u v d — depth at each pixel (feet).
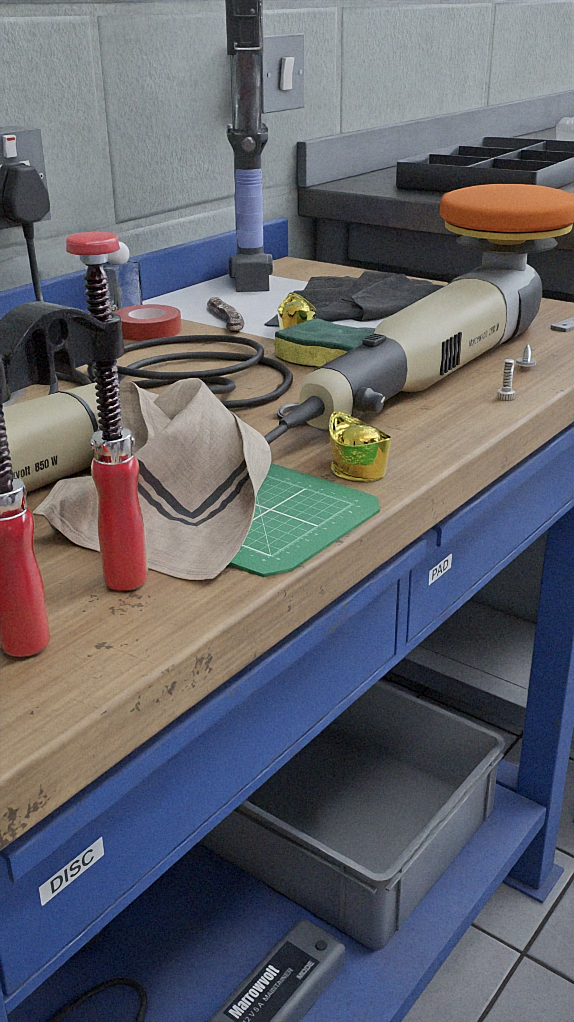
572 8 6.268
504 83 5.842
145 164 3.806
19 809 1.533
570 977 4.249
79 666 1.734
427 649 5.478
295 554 2.056
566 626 3.988
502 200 3.105
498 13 5.575
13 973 1.793
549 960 4.322
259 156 3.766
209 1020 3.385
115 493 1.844
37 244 3.516
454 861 4.133
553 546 3.888
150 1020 3.517
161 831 2.044
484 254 3.308
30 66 3.298
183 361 3.198
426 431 2.652
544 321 3.529
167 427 2.150
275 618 1.972
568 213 3.096
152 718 1.739
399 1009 3.549
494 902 4.596
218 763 2.147
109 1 3.482
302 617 2.055
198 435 2.193
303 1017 3.518
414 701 4.446
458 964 4.308
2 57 3.209
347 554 2.134
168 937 3.821
